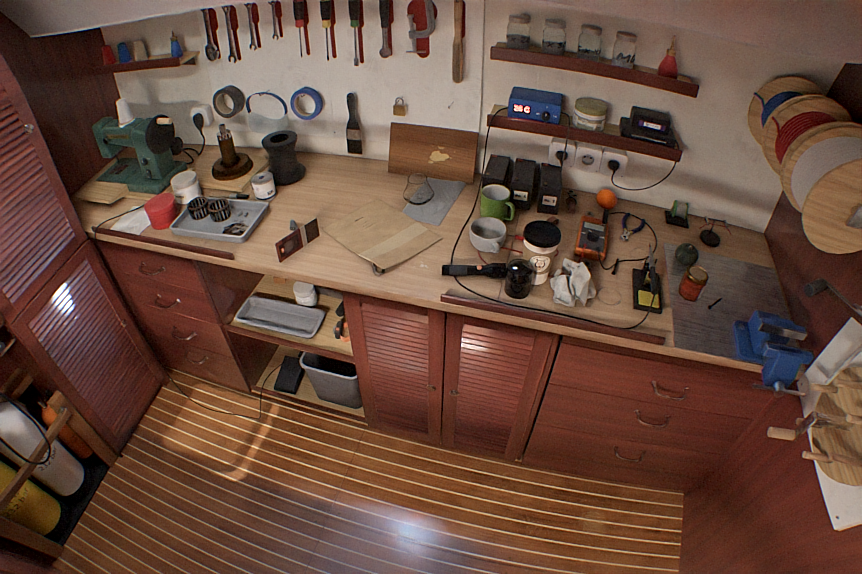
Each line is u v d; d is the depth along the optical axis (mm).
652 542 1538
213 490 1747
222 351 1794
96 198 1565
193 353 1893
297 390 1979
